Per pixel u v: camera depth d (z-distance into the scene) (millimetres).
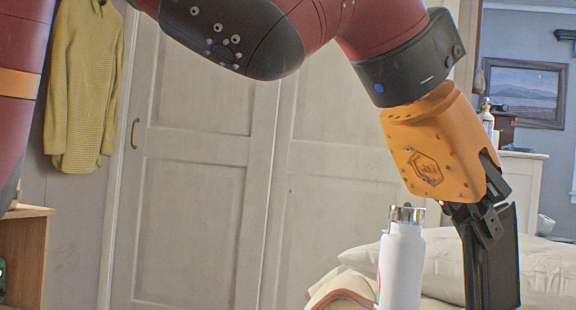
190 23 471
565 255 1171
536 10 4306
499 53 4370
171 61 2975
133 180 3000
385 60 554
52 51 2351
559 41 4274
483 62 4370
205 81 2931
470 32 2637
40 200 2493
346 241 2793
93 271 2941
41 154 2472
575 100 4239
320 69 2843
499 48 4371
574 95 4242
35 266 1902
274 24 461
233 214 2882
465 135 575
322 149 2828
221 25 462
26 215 1776
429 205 2648
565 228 4231
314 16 480
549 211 4261
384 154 2763
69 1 2363
